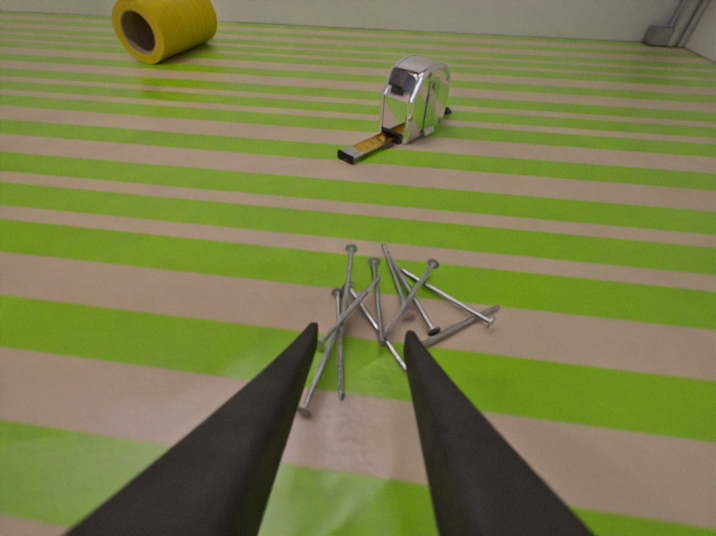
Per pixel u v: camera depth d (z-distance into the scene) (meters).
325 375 0.175
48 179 0.298
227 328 0.194
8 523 0.131
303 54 0.577
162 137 0.356
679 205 0.285
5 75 0.481
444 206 0.279
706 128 0.393
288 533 0.130
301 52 0.585
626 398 0.169
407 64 0.329
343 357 0.182
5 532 0.129
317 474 0.144
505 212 0.275
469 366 0.180
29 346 0.184
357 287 0.217
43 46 0.586
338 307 0.199
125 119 0.386
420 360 0.121
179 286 0.215
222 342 0.187
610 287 0.220
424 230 0.257
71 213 0.265
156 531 0.051
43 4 0.763
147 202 0.276
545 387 0.172
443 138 0.365
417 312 0.204
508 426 0.159
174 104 0.418
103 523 0.052
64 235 0.247
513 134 0.374
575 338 0.193
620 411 0.164
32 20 0.721
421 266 0.231
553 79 0.506
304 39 0.646
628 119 0.408
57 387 0.168
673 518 0.135
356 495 0.139
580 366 0.181
